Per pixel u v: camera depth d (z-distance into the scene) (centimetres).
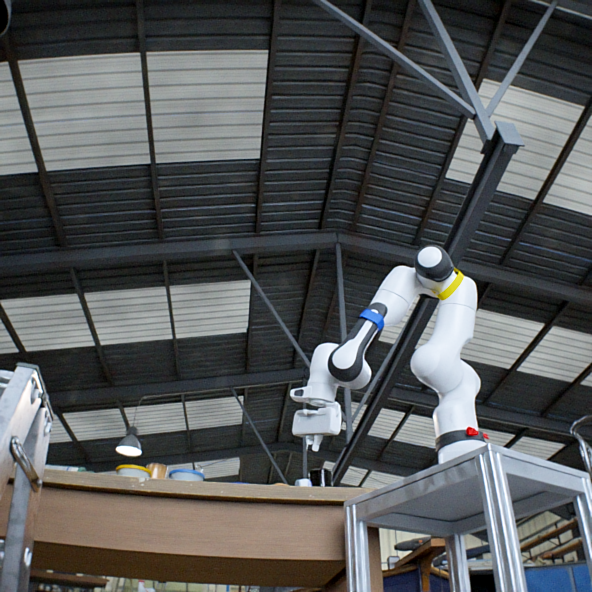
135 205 691.6
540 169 647.2
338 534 133.0
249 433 1366.6
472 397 135.9
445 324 144.1
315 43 554.0
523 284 756.4
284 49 553.4
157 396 1119.5
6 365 927.8
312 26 536.7
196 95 582.6
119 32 500.5
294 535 131.8
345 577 152.4
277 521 133.6
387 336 993.7
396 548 324.9
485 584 699.8
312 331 1022.6
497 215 721.8
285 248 756.5
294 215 764.5
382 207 756.4
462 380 139.0
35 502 85.8
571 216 692.3
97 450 1292.3
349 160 699.8
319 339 1042.9
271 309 682.4
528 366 977.4
